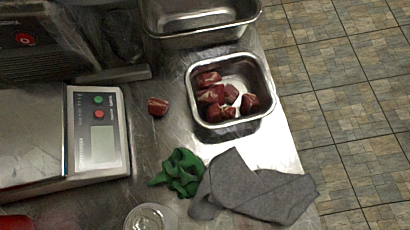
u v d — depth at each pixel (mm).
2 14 419
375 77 1679
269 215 516
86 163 495
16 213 528
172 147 578
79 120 520
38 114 488
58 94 502
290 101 1610
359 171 1471
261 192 535
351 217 1388
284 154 578
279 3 1873
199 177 518
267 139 589
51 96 501
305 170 1465
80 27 495
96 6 640
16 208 531
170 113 606
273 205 528
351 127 1560
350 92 1640
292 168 568
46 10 423
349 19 1833
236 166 554
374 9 1864
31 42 463
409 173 1476
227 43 677
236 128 596
